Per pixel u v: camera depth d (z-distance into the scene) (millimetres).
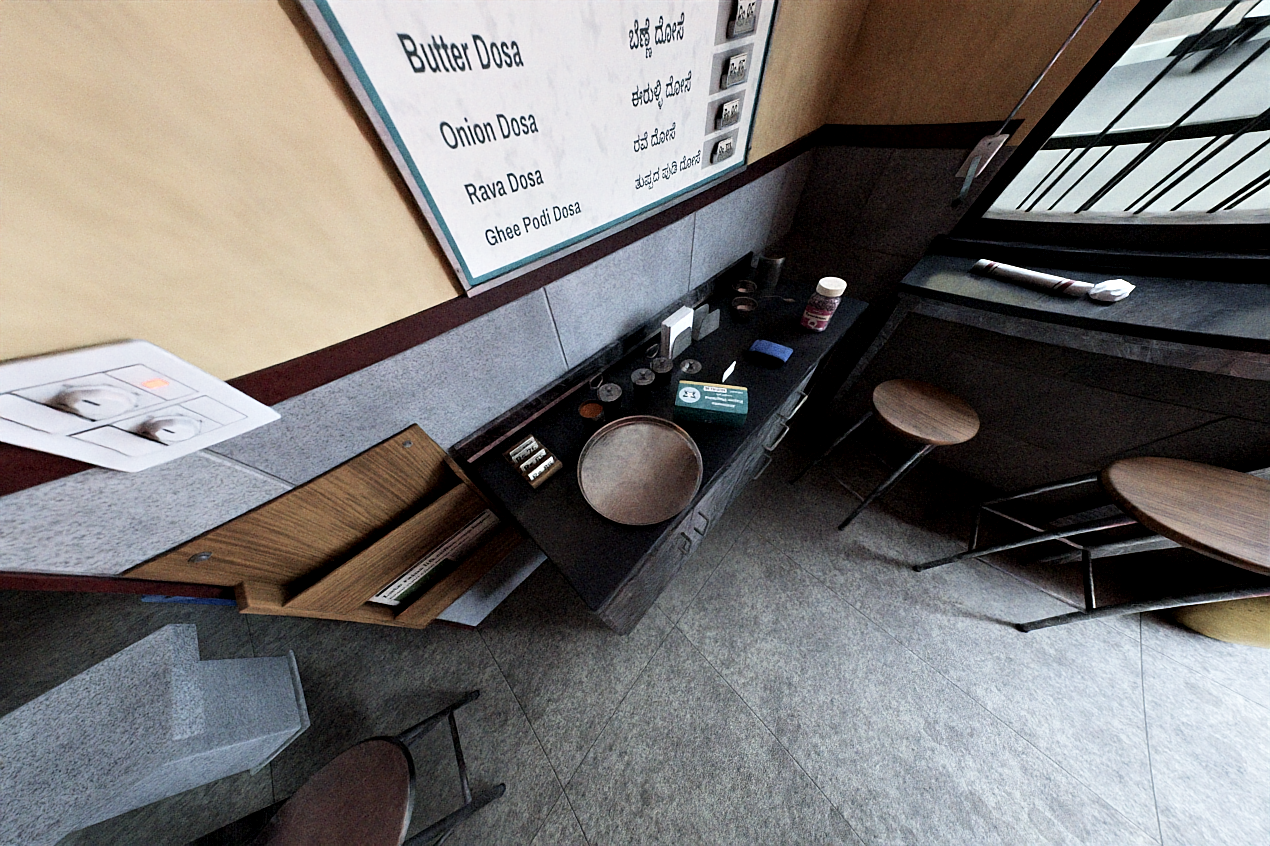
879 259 1427
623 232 825
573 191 667
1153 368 1194
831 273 1577
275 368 502
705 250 1145
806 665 1260
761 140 1067
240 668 1223
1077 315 986
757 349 1026
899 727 1167
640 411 912
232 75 388
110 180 378
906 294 1186
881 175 1289
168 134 383
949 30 1071
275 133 415
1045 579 1442
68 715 970
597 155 667
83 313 405
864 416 1243
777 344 1036
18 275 380
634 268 929
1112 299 1001
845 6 1052
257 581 647
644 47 640
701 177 922
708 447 825
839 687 1223
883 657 1275
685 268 1112
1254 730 1222
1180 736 1199
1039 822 1077
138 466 475
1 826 877
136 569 534
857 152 1295
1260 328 906
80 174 371
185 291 430
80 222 381
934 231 1280
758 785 1090
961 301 1097
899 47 1132
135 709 958
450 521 827
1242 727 1224
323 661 1355
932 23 1082
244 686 1195
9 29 338
